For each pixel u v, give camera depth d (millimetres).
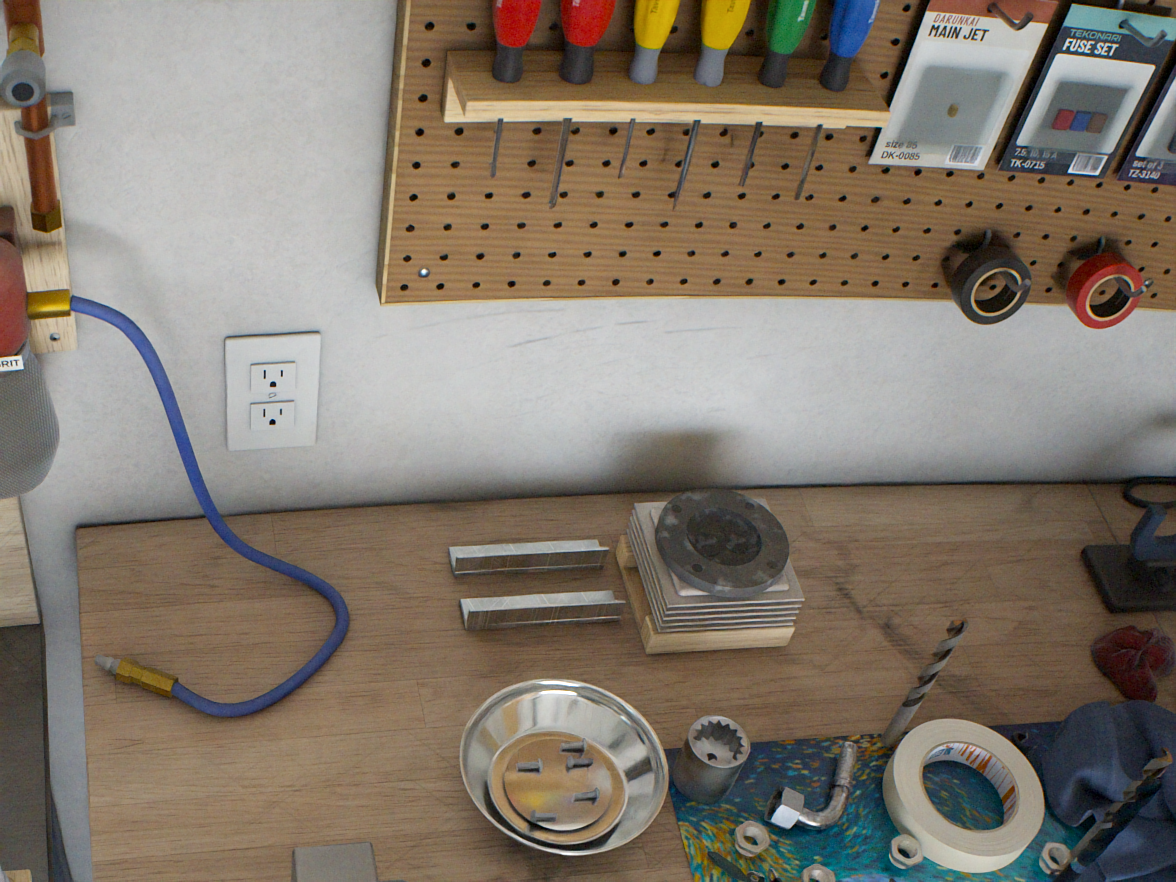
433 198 919
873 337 1086
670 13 763
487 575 1170
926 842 1036
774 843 1050
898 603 1168
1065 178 924
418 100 851
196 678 1114
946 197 938
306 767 1076
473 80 804
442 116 863
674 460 1195
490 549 1175
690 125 880
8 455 962
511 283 993
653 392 1124
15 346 891
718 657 1134
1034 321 1077
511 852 1044
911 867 1042
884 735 1089
